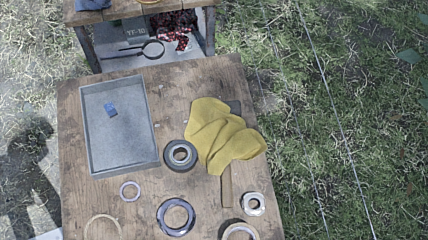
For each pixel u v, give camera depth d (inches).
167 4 54.46
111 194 45.30
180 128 47.89
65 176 46.11
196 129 47.77
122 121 48.22
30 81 89.74
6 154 83.68
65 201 45.10
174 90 49.68
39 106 87.44
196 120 47.83
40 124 85.92
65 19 53.94
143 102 49.05
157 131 47.83
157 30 69.48
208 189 45.33
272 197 44.91
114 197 45.18
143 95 49.38
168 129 47.89
